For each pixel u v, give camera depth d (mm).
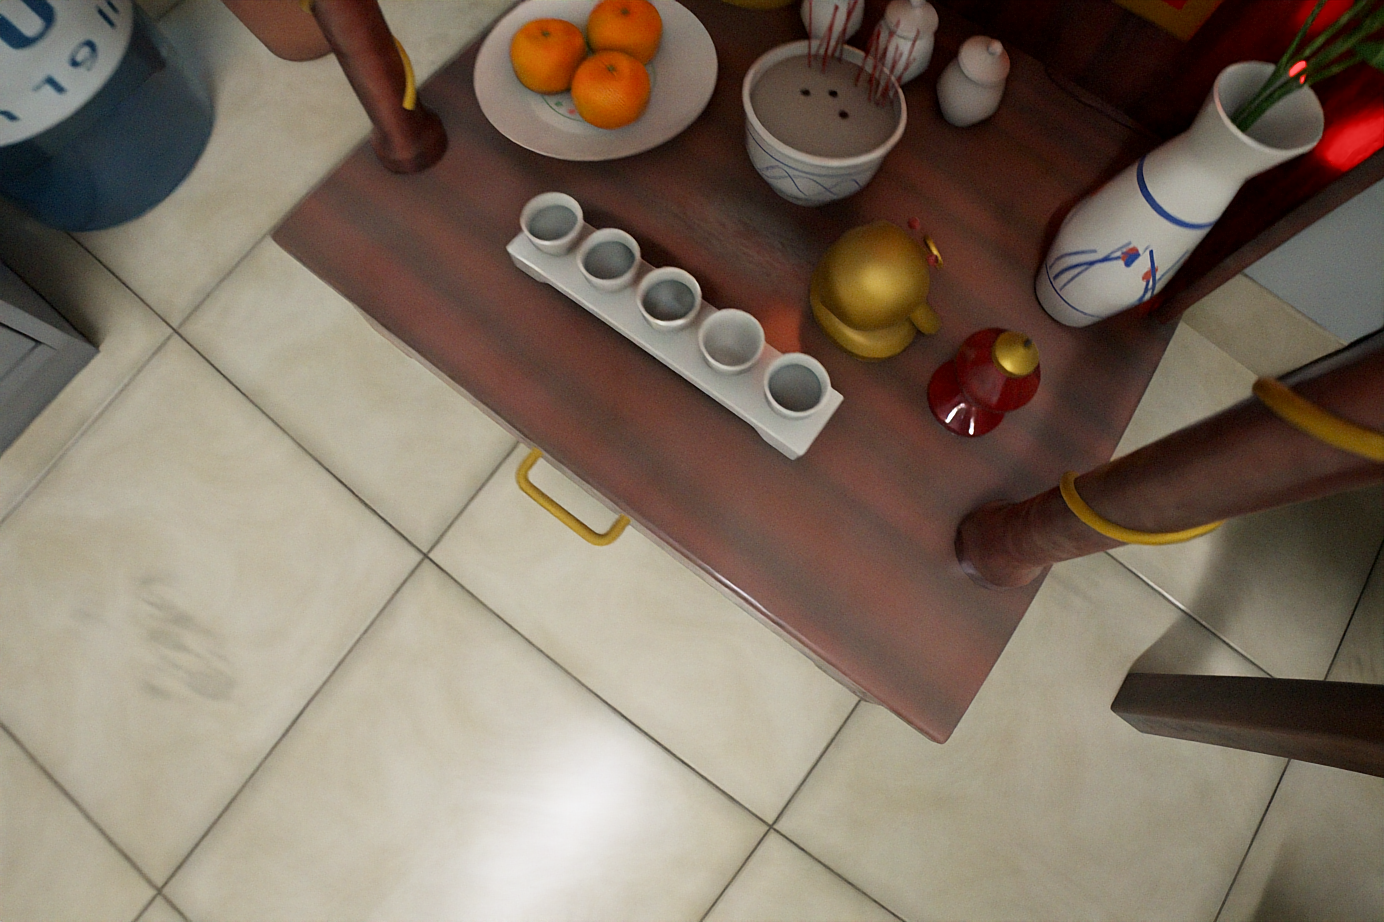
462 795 600
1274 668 632
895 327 490
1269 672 631
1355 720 381
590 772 607
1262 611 647
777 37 586
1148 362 509
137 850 579
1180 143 358
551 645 636
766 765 610
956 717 442
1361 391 180
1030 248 533
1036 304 520
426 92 568
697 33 562
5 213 755
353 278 520
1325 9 427
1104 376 506
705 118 561
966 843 592
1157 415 700
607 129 542
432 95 567
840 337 495
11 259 738
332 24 405
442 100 565
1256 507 235
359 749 608
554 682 627
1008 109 571
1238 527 669
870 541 472
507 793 601
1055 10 539
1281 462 210
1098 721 619
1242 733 465
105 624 632
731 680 629
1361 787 603
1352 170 343
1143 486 281
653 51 551
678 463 485
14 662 620
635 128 548
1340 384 187
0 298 581
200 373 702
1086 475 336
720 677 630
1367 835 592
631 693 626
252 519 662
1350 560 661
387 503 668
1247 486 228
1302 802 599
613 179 544
